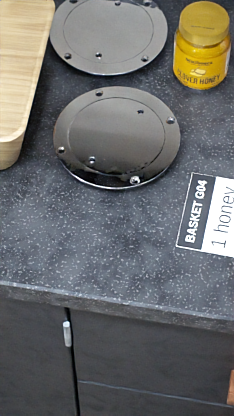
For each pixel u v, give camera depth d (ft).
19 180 3.867
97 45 4.154
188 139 3.964
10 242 3.720
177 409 4.346
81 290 3.611
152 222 3.761
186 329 3.717
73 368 4.243
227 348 3.784
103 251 3.696
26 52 4.167
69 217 3.776
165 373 4.066
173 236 3.728
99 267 3.661
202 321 3.593
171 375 4.071
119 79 4.129
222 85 4.107
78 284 3.624
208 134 3.976
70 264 3.668
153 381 4.151
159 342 3.846
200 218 3.763
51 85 4.115
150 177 3.800
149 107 3.977
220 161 3.906
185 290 3.607
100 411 4.523
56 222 3.765
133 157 3.849
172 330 3.744
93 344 3.966
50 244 3.714
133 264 3.666
